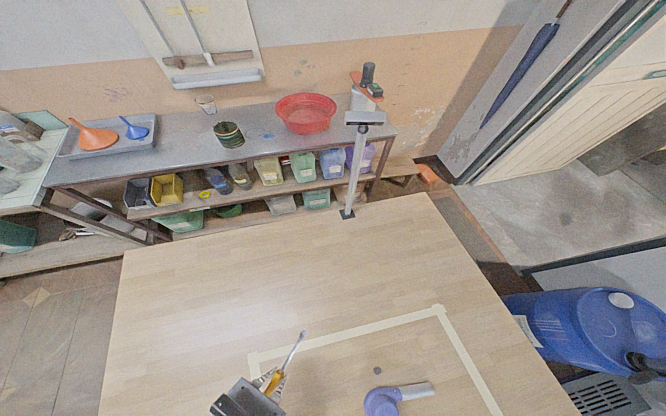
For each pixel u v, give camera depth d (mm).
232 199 1297
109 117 1102
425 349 716
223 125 919
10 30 763
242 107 1175
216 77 1026
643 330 870
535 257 1635
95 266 1573
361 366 691
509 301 1265
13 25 754
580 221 1802
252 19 878
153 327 744
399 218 977
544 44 1053
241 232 934
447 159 1935
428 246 907
